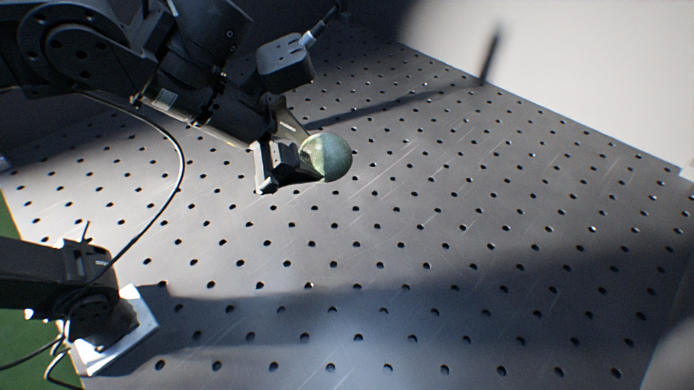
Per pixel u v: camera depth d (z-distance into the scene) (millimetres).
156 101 283
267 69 297
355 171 665
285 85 307
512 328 470
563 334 465
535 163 684
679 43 585
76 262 375
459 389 421
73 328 370
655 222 591
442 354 447
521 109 803
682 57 592
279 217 591
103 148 703
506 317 480
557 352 450
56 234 565
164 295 497
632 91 669
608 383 427
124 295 486
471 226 582
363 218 591
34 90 228
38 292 332
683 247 558
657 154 696
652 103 657
